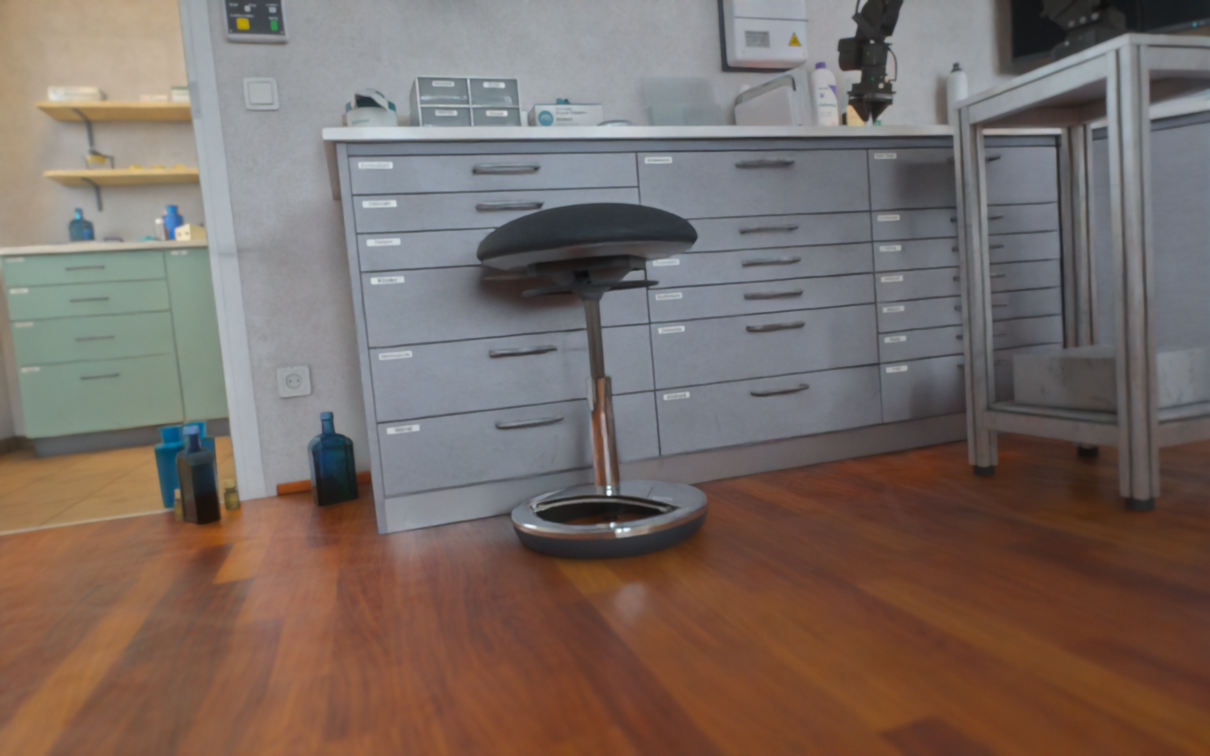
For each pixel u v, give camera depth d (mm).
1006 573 1033
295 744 748
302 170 1973
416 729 757
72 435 3243
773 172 1696
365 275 1436
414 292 1466
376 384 1452
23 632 1126
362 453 2053
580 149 1558
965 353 1565
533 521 1279
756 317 1700
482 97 1946
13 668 995
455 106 1779
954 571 1056
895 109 2533
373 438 1455
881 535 1240
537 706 782
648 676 826
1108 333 1936
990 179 1886
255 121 1933
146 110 3530
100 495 2203
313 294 1995
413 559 1325
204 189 1899
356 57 2001
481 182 1496
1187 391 1353
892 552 1154
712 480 1730
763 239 1696
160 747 764
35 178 3552
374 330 1446
